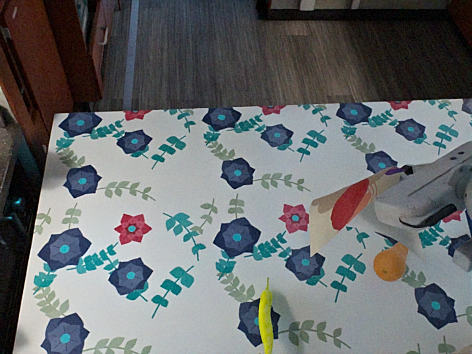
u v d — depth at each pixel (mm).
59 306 940
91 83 2240
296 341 924
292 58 2794
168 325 929
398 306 981
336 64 2783
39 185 1352
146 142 1219
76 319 926
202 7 3064
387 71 2770
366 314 967
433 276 1029
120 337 910
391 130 1297
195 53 2770
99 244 1030
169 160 1187
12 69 1602
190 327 929
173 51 2770
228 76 2661
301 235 1074
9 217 1143
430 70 2798
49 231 1043
